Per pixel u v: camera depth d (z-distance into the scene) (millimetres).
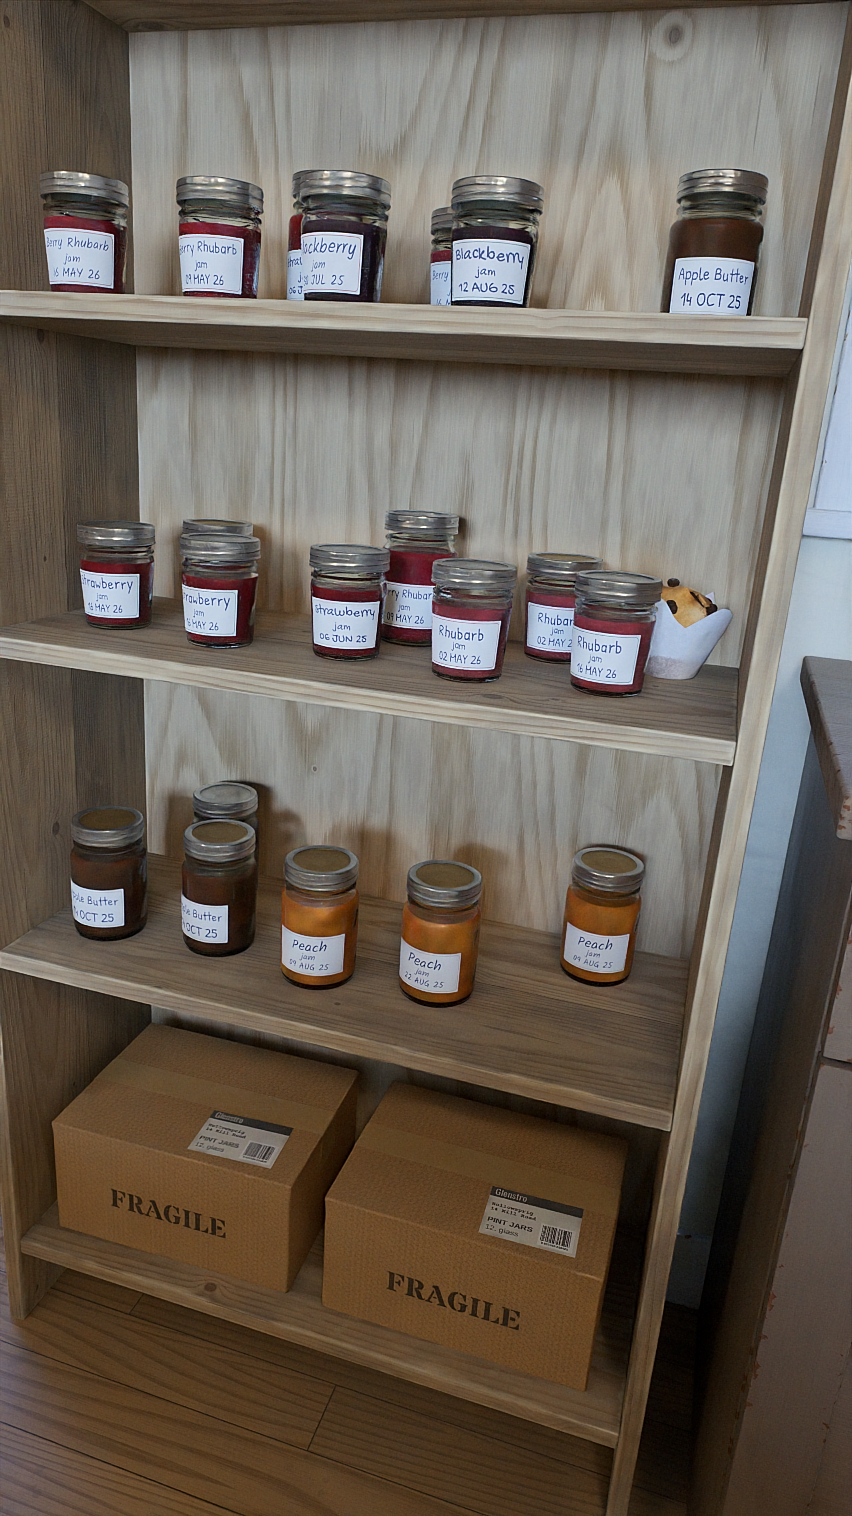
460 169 972
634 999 1042
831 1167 680
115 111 1027
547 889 1158
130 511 1159
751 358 767
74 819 1066
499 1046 946
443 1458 1073
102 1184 1148
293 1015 973
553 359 910
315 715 1184
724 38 879
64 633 970
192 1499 1016
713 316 686
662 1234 900
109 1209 1156
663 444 987
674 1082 910
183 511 1161
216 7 948
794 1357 731
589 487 1019
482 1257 1016
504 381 1015
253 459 1118
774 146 891
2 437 942
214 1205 1108
